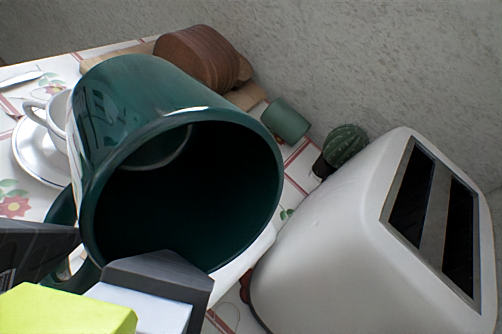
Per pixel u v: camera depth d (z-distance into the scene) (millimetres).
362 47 486
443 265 299
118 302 66
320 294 259
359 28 476
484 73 419
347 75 518
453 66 434
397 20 445
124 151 92
